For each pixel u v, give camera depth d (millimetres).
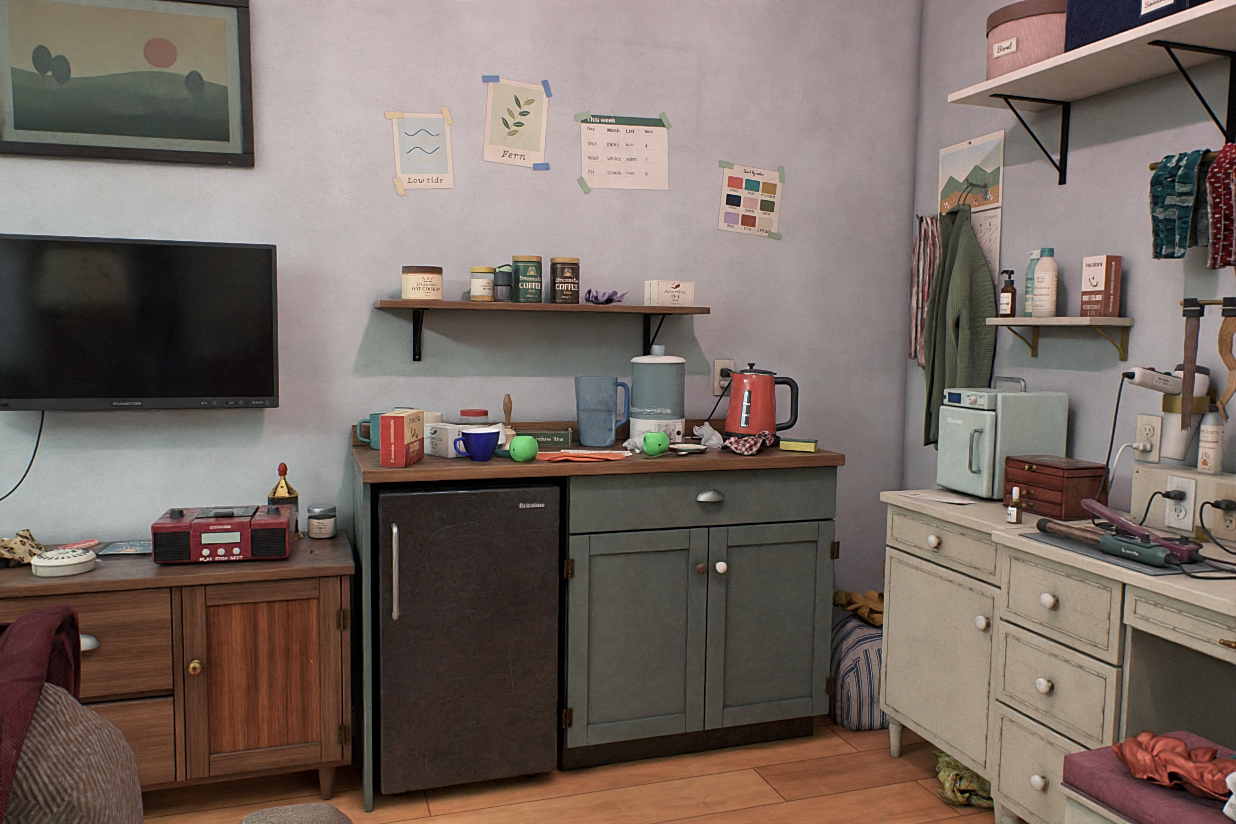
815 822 2315
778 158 3050
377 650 2373
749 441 2615
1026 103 2591
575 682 2477
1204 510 2055
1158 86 2307
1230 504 1976
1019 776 2082
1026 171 2728
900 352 3263
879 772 2583
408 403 2738
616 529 2477
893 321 3243
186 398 2441
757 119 3015
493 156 2754
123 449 2508
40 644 441
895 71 3161
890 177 3190
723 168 2992
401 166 2673
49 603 2101
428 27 2666
